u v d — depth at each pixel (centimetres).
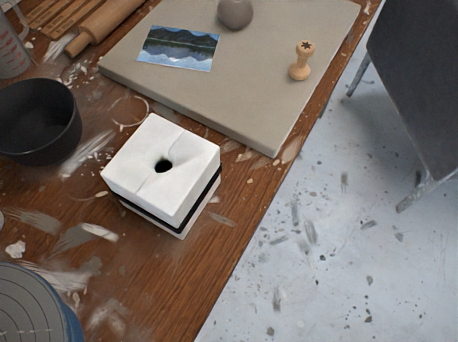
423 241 134.7
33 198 54.1
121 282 48.5
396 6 117.5
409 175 148.5
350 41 72.6
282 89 62.0
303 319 120.4
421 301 124.0
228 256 50.6
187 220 47.4
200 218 53.3
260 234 134.6
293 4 73.3
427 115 110.9
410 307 123.0
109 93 64.4
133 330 45.6
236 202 54.7
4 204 53.5
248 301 122.8
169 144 46.0
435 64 103.6
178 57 64.8
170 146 46.0
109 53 65.2
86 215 53.0
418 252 132.6
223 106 59.8
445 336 118.7
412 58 113.4
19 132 56.8
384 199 142.9
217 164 49.1
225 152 58.9
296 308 122.1
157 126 47.3
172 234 51.5
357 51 183.5
